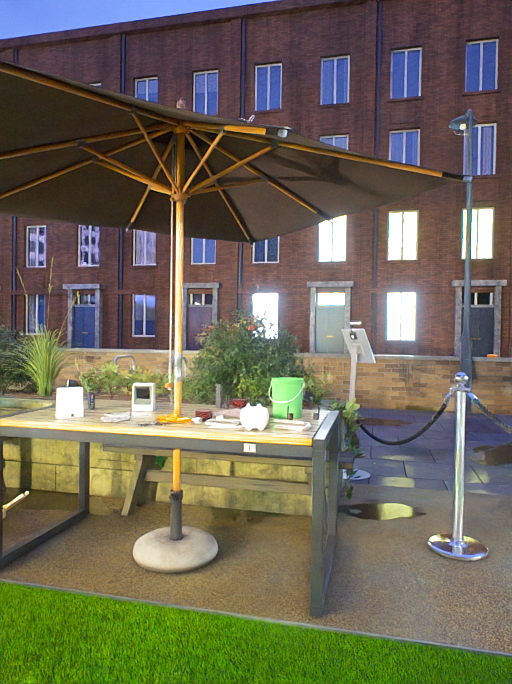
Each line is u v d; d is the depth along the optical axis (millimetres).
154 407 2845
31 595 2297
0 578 2429
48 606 2199
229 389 3616
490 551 2823
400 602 2264
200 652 1883
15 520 3180
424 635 2016
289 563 2636
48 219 3287
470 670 1819
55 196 3087
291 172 2791
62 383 9806
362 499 3695
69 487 3739
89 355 9669
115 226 3506
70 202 3163
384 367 8406
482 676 1789
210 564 2611
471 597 2318
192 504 3518
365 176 2582
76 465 3725
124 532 3014
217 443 2223
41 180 2909
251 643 1950
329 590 2362
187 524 3156
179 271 2678
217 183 3216
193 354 9182
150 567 2520
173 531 2688
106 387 4021
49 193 3055
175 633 2022
